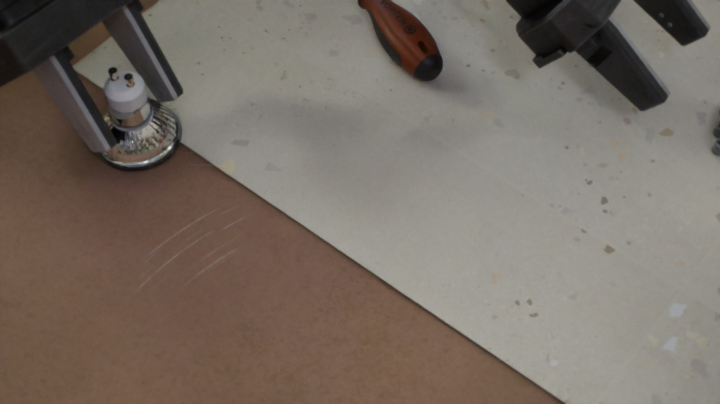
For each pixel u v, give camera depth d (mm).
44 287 607
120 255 621
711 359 593
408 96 693
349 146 668
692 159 671
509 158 667
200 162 660
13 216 633
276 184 650
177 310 602
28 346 586
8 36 582
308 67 704
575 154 671
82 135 644
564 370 586
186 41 714
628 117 689
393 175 657
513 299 611
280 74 700
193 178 653
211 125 674
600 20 613
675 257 630
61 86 620
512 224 640
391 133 675
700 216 647
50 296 604
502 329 600
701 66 716
